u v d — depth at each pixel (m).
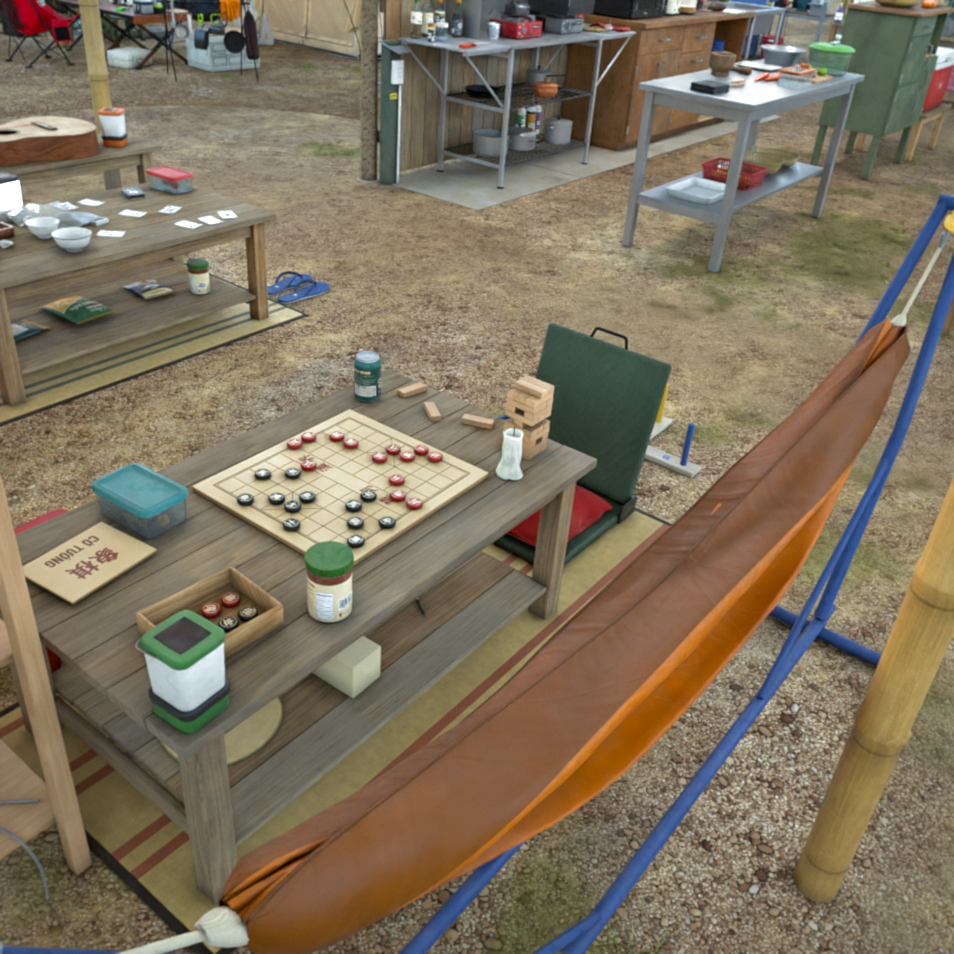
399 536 1.952
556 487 2.154
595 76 6.352
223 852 1.683
